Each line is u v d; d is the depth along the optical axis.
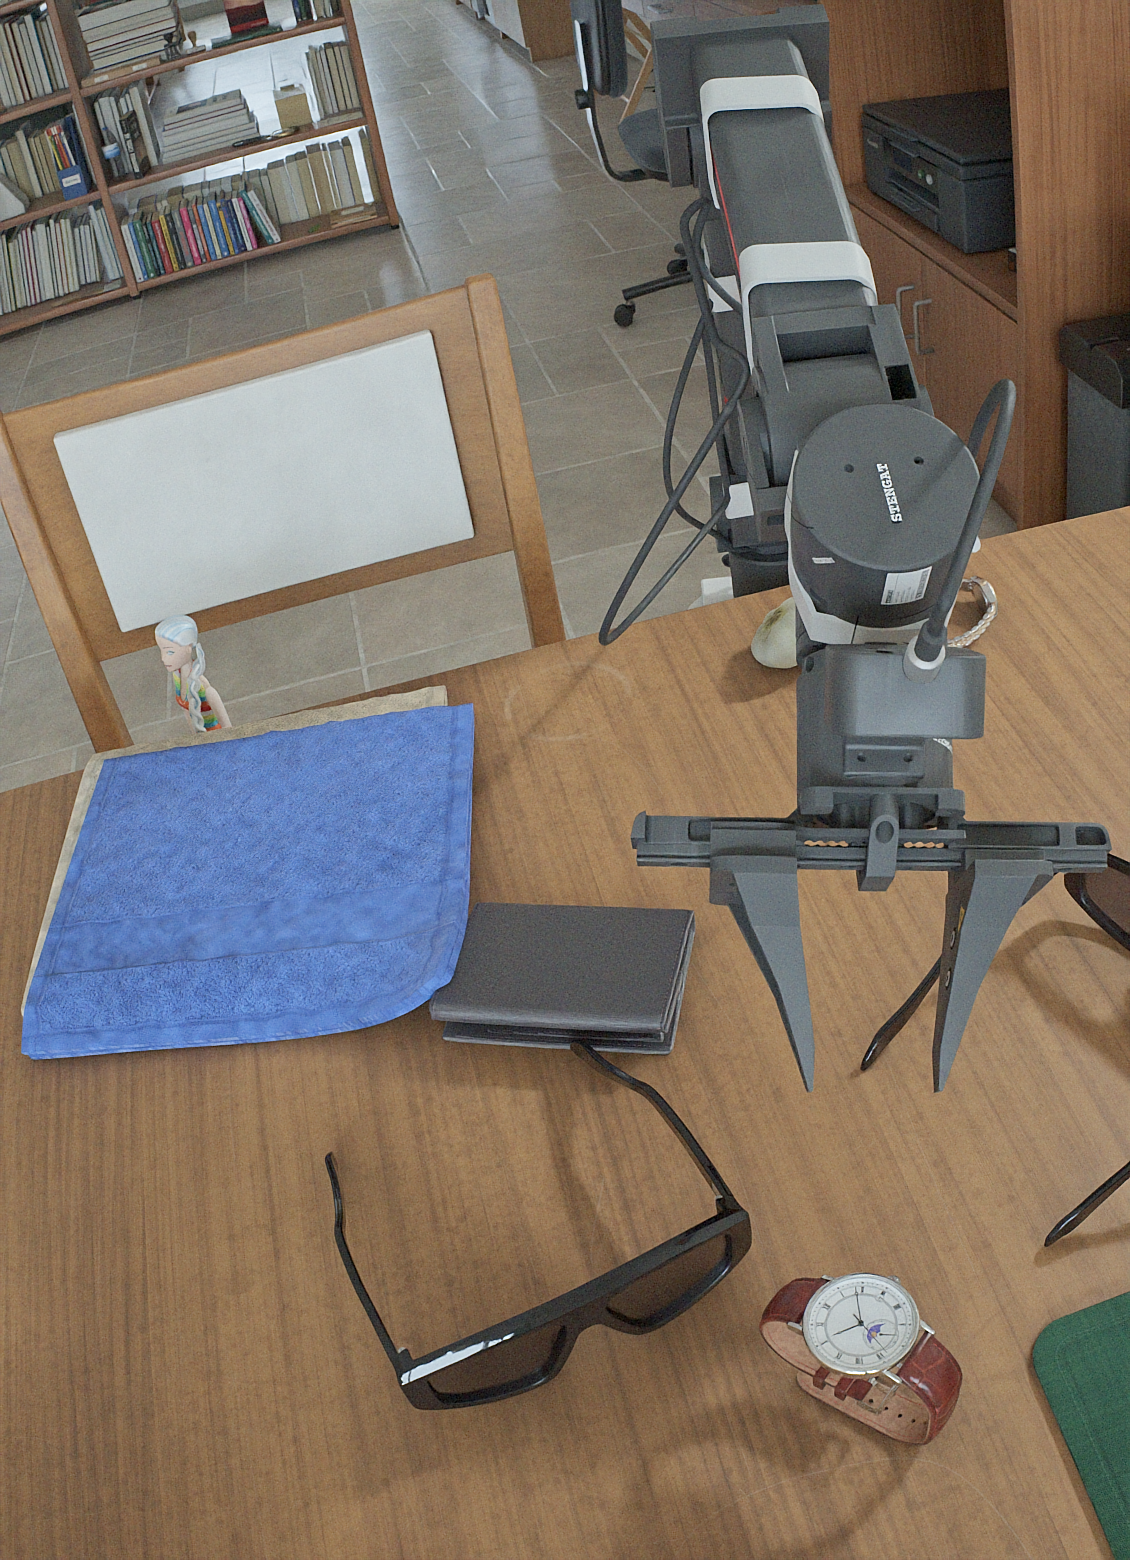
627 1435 0.485
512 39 6.370
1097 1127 0.551
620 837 0.734
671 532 2.416
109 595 1.146
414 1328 0.534
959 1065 0.589
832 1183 0.556
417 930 0.677
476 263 3.663
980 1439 0.458
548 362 3.057
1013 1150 0.551
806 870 0.694
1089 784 0.706
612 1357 0.512
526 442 1.136
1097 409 1.925
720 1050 0.619
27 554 1.099
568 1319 0.482
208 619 1.205
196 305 3.825
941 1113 0.572
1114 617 0.810
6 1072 0.671
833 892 0.680
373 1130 0.614
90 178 3.862
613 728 0.803
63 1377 0.532
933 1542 0.430
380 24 7.543
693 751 0.777
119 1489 0.489
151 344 3.639
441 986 0.639
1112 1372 0.463
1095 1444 0.442
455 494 1.163
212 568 1.171
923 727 0.409
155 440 1.103
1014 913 0.465
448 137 4.875
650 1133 0.591
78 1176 0.615
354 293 3.640
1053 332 1.976
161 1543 0.469
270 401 1.111
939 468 0.441
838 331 0.530
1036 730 0.745
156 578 1.157
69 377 3.574
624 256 3.530
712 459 2.596
